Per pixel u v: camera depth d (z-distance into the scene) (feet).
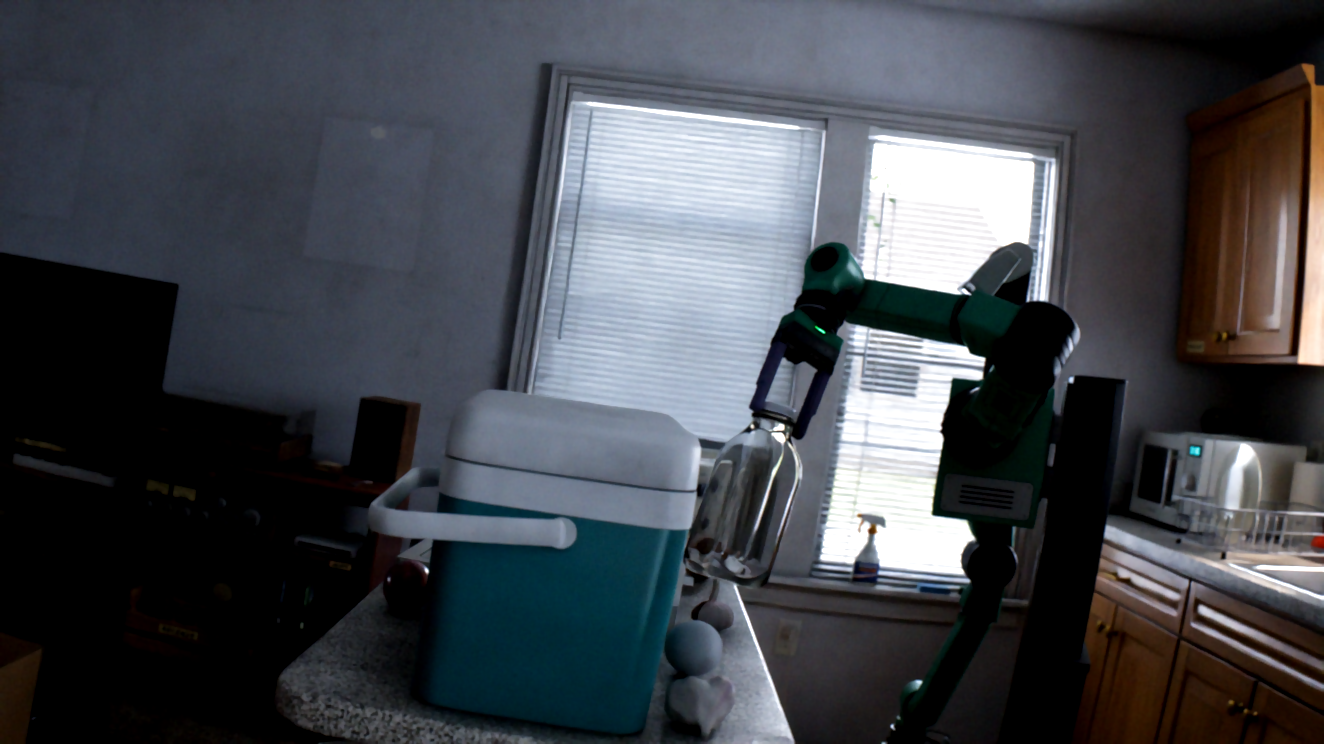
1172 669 7.416
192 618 11.194
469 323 12.232
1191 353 9.954
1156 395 10.412
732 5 12.160
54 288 12.496
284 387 12.559
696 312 11.789
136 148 13.418
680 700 3.392
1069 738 4.704
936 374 11.079
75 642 10.848
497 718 3.356
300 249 12.780
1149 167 10.816
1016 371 4.284
